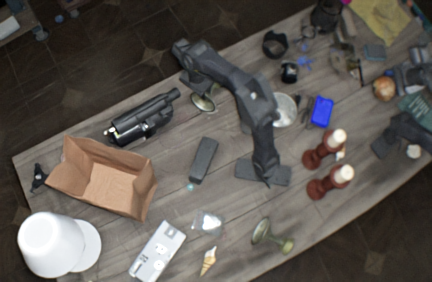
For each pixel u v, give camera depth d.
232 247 1.137
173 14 2.310
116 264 1.242
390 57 1.107
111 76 2.317
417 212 1.474
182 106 1.335
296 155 1.151
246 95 0.844
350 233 1.602
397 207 1.533
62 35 2.526
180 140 1.300
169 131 1.323
